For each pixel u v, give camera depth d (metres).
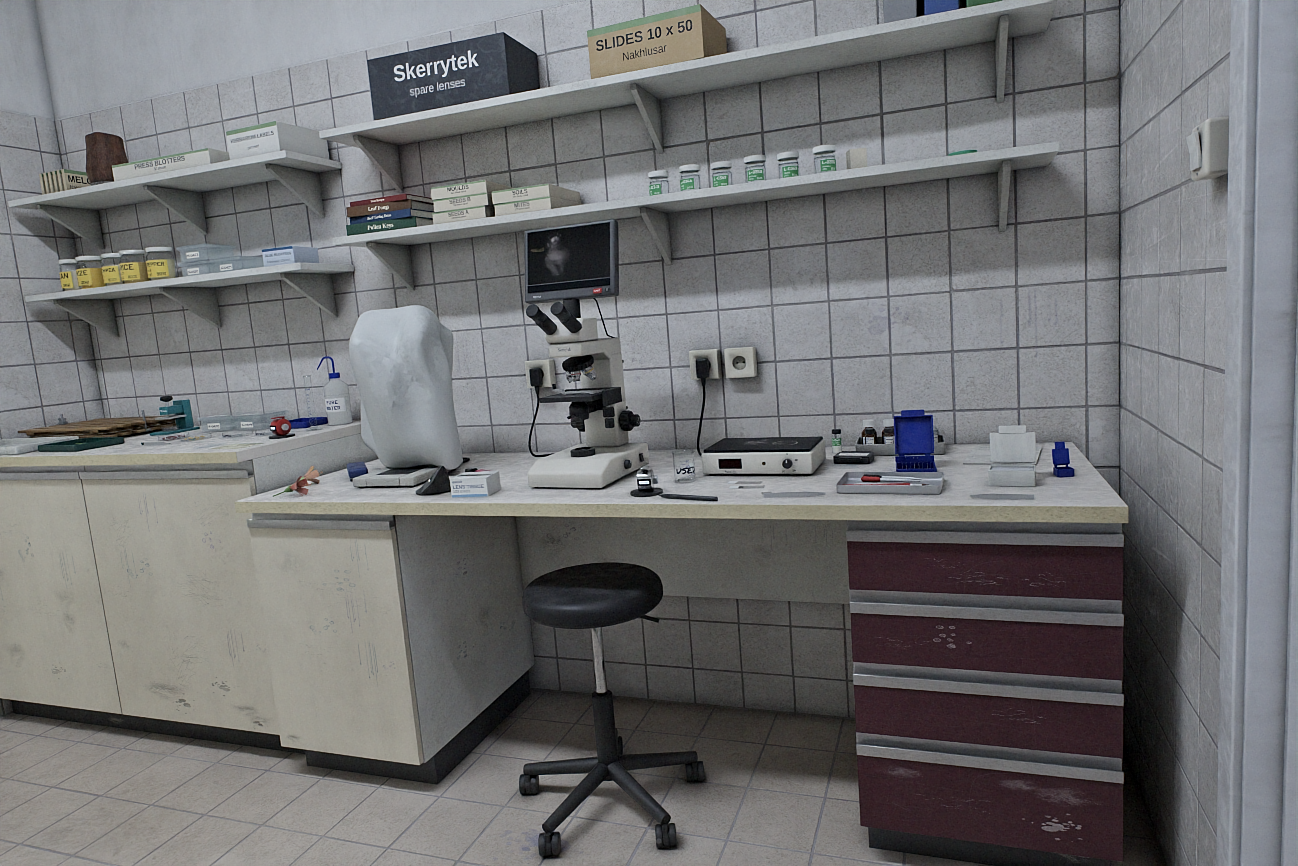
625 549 2.421
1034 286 1.975
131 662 2.430
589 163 2.307
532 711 2.494
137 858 1.918
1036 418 2.017
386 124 2.258
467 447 2.588
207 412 2.936
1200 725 1.382
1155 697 1.688
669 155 2.226
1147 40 1.600
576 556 2.481
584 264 1.922
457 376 2.560
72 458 2.334
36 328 2.891
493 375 2.516
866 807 1.668
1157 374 1.597
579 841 1.852
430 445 2.138
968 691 1.559
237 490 2.183
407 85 2.220
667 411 2.342
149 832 2.019
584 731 2.347
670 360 2.317
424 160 2.483
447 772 2.175
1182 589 1.466
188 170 2.492
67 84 2.933
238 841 1.954
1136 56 1.698
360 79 2.515
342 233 2.624
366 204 2.361
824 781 2.010
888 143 2.035
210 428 2.678
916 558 1.558
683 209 2.197
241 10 2.633
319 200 2.615
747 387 2.252
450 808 2.021
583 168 2.316
